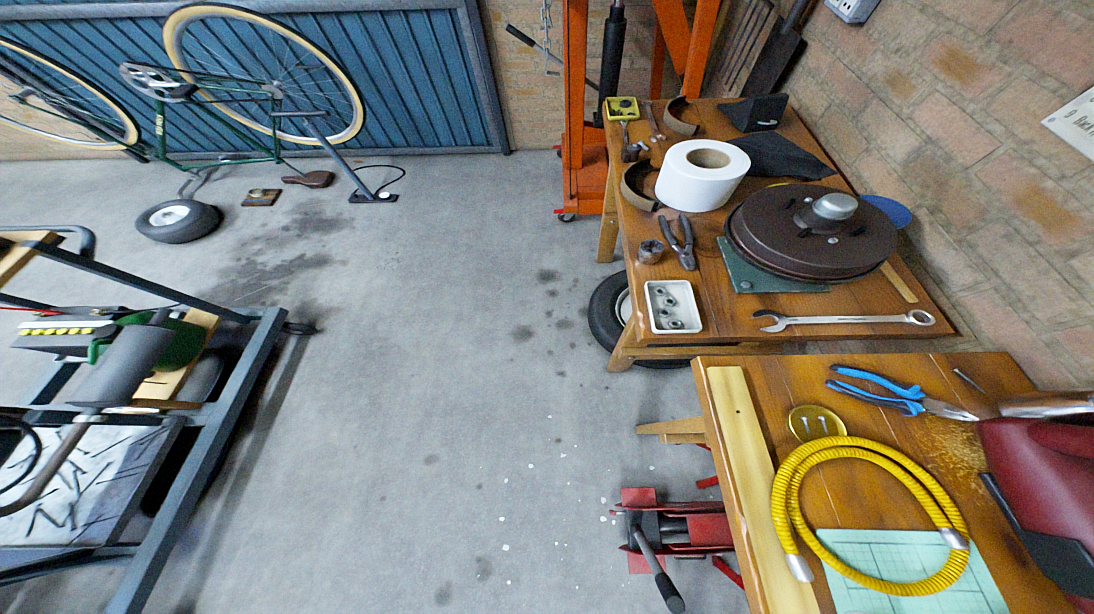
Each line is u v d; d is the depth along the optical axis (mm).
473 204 1924
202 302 1134
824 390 515
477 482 1162
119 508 968
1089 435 360
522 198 1944
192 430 1273
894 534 415
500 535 1079
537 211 1884
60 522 952
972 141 586
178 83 1449
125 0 1416
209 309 1155
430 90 1801
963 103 599
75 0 1414
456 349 1435
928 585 379
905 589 377
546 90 1822
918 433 480
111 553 916
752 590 400
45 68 1669
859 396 495
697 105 964
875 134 767
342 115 1933
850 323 577
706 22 937
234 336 1488
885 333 566
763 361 542
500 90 1818
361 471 1187
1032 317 519
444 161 2146
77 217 1924
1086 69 457
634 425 1255
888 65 732
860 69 802
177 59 1378
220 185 2056
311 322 1520
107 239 1825
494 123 1965
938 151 641
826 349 936
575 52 1265
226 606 998
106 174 2136
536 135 2095
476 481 1164
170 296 1043
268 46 1586
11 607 1005
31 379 1396
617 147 862
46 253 797
